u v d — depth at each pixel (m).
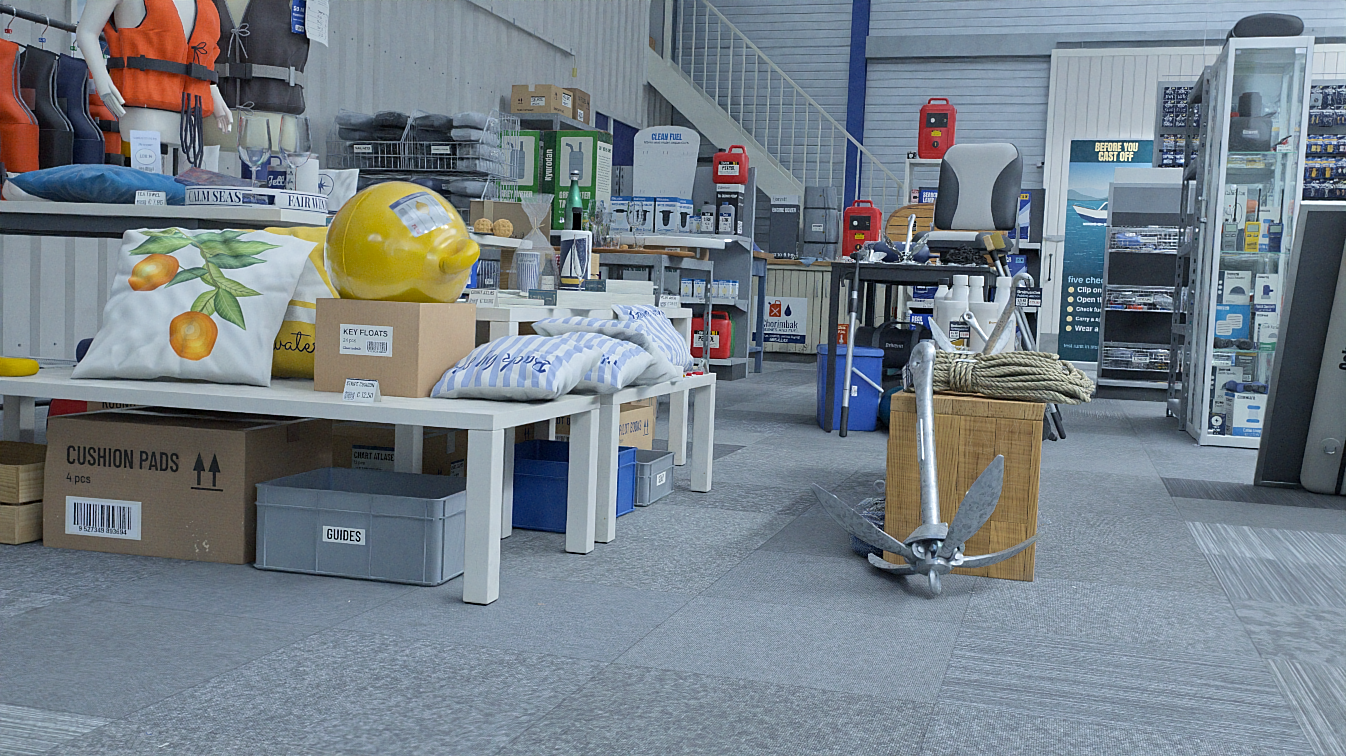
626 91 12.775
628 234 8.971
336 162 7.585
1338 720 1.921
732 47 12.977
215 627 2.161
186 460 2.644
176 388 2.603
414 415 2.389
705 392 3.800
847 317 11.823
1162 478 4.606
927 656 2.160
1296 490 4.442
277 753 1.604
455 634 2.173
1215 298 5.738
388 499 2.512
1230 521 3.714
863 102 13.624
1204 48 11.789
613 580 2.623
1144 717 1.890
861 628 2.324
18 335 5.576
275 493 2.571
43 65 3.970
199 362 2.713
